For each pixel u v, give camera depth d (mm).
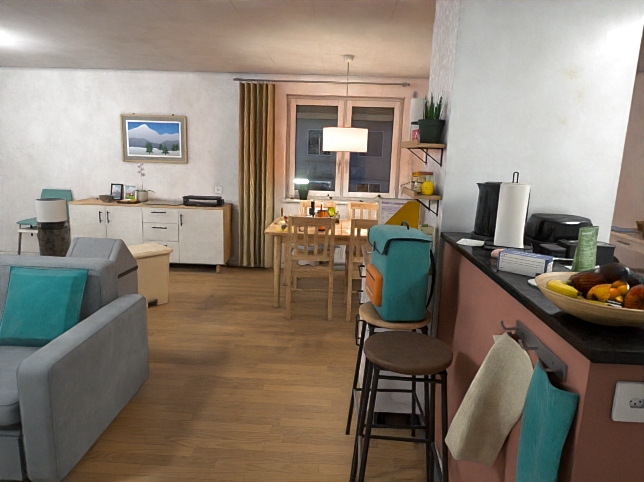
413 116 2517
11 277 2299
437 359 1555
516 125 2059
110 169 5450
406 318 1867
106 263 2477
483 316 1575
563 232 1918
